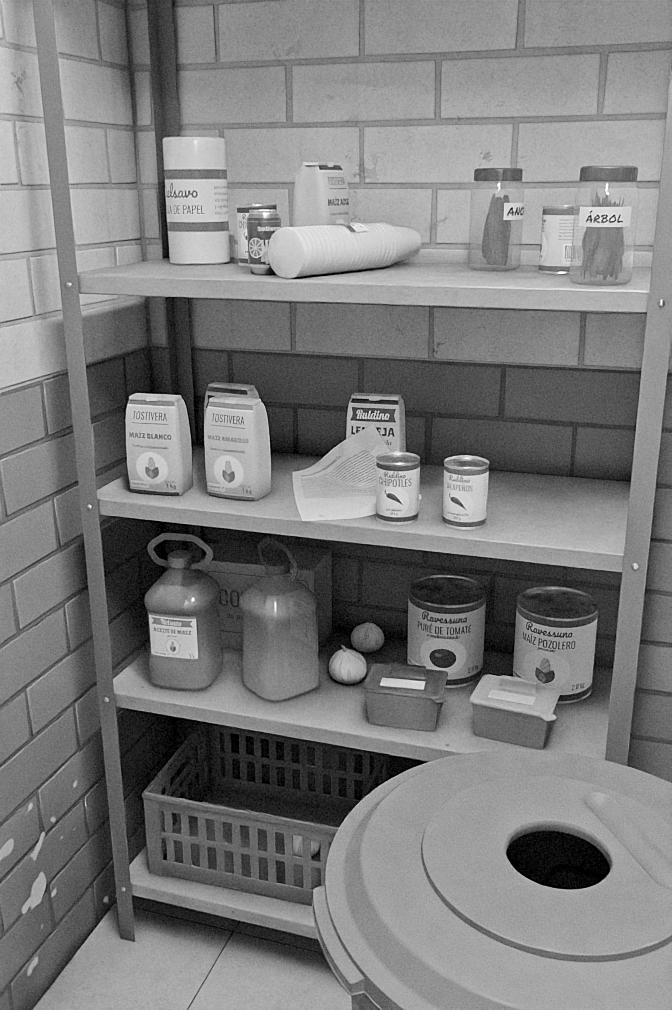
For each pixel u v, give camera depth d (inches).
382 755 84.86
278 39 72.81
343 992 77.84
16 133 64.73
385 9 69.87
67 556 75.04
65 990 78.23
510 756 57.20
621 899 45.34
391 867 48.04
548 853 60.95
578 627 71.93
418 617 75.46
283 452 83.16
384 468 64.06
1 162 63.47
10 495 67.64
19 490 68.55
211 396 75.98
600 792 53.20
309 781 92.73
